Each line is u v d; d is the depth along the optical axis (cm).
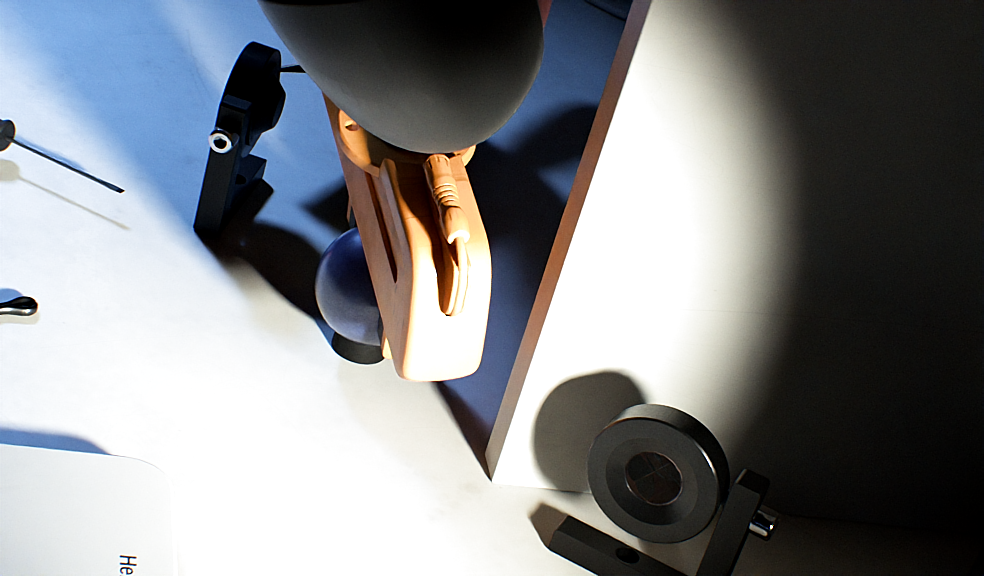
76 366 89.8
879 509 95.2
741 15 78.9
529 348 87.4
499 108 65.9
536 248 110.3
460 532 86.8
